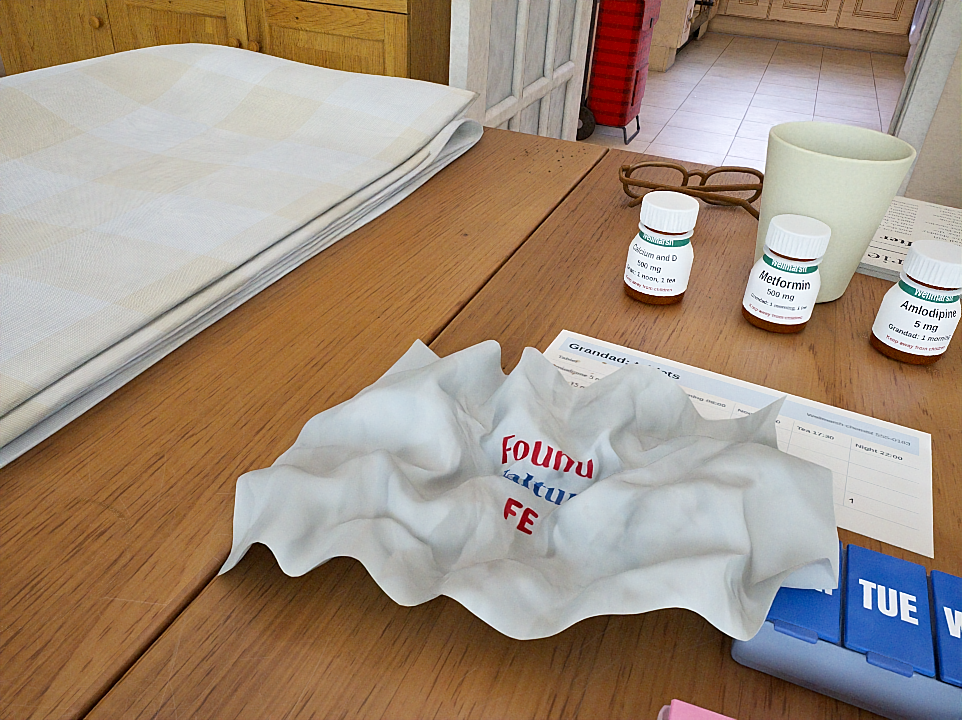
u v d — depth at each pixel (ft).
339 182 2.034
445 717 0.842
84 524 1.051
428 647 0.917
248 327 1.513
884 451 1.291
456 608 0.967
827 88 15.239
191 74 2.529
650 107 13.140
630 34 10.292
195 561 1.007
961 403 1.430
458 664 0.899
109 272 1.522
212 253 1.632
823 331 1.635
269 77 2.490
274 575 0.995
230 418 1.266
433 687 0.872
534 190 2.263
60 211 1.799
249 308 1.577
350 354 1.452
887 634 0.851
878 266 1.874
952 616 0.877
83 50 7.223
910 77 6.197
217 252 1.638
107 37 7.041
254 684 0.863
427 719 0.839
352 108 2.392
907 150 1.626
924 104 6.090
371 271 1.752
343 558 1.026
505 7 4.973
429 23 6.247
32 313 1.354
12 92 2.216
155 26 6.792
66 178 1.982
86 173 2.020
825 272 1.679
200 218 1.769
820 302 1.738
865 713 0.876
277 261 1.678
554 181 2.339
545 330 1.571
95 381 1.246
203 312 1.473
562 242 1.953
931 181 6.382
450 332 1.542
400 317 1.582
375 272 1.749
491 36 4.875
